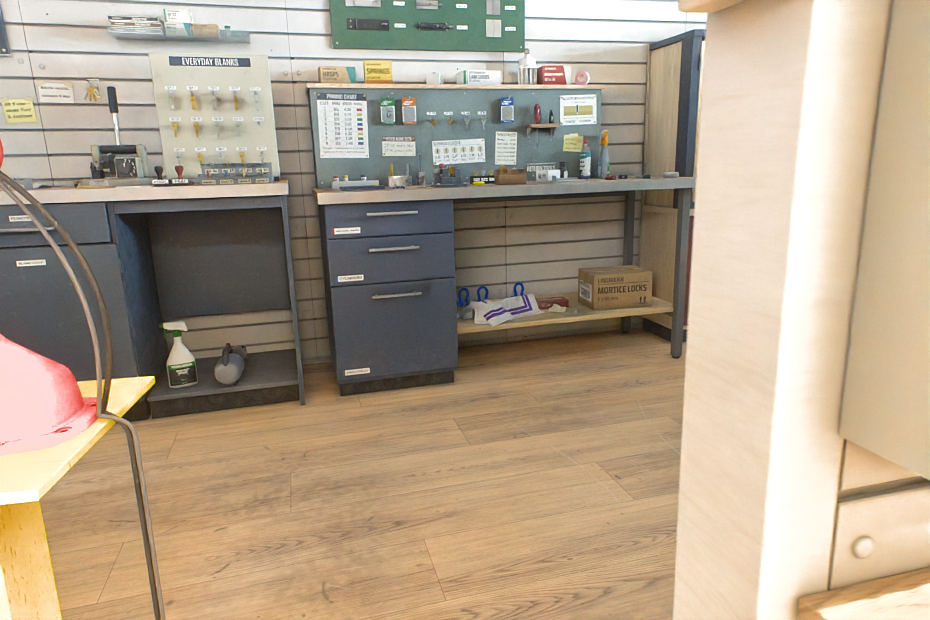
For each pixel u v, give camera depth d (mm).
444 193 2493
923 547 480
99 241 2218
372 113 2748
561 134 3005
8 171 2595
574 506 1771
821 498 441
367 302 2536
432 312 2621
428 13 2887
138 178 2307
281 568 1538
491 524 1695
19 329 2211
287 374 2641
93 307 2259
